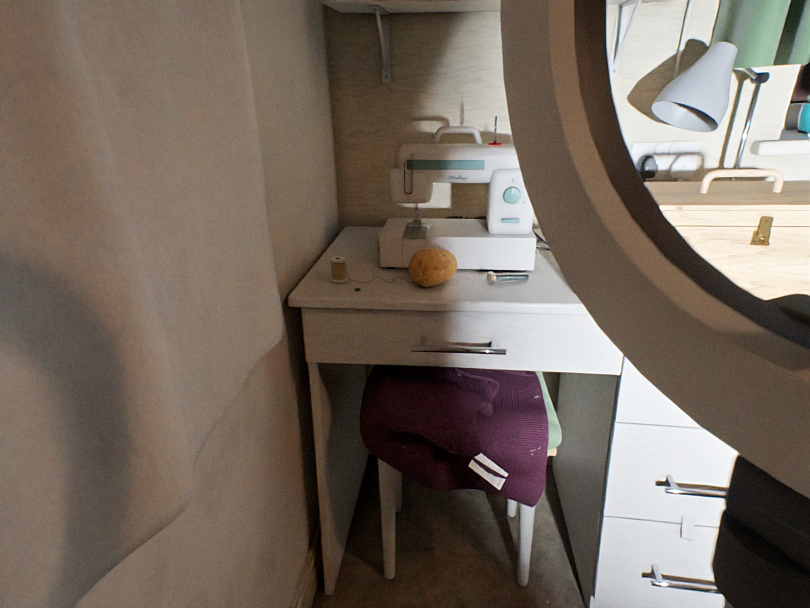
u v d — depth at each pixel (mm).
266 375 926
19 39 351
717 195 948
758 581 157
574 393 1342
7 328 359
